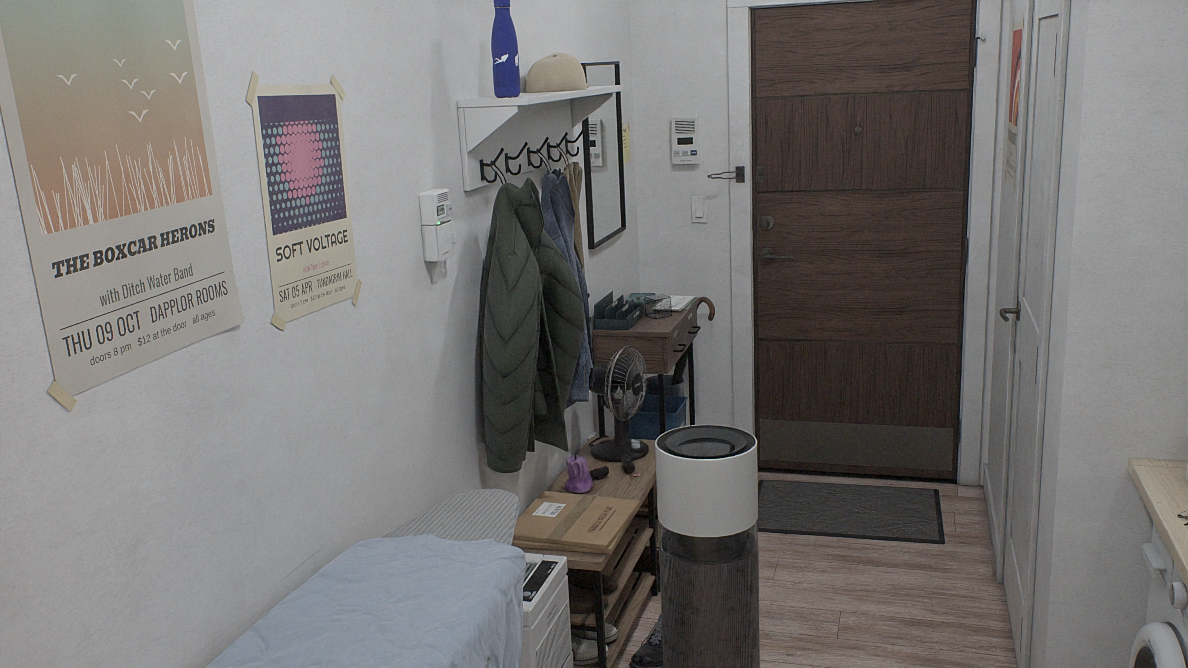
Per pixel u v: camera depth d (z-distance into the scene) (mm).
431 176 2671
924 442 4581
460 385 2878
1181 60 2176
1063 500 2469
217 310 1854
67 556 1543
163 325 1723
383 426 2460
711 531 2429
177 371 1762
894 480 4649
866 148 4341
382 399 2452
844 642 3399
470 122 2810
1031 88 3243
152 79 1684
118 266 1621
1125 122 2233
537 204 2895
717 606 2477
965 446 4517
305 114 2107
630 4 4462
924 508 4336
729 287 4651
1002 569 3703
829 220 4457
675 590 2509
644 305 4367
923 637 3406
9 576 1444
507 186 2899
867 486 4582
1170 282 2287
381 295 2434
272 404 2028
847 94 4313
